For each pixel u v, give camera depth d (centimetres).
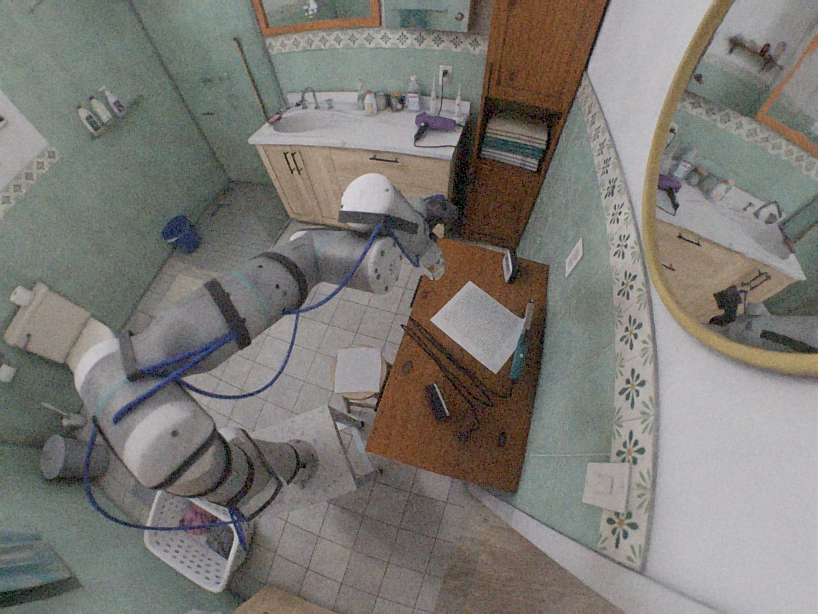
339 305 187.6
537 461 65.2
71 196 120.1
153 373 24.3
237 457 38.5
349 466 88.6
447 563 119.8
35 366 115.9
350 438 150.2
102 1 84.4
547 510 50.5
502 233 190.3
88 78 101.4
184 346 28.0
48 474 97.2
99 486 127.4
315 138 140.1
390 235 43.7
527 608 106.4
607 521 31.8
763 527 12.7
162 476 20.7
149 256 194.1
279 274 38.9
